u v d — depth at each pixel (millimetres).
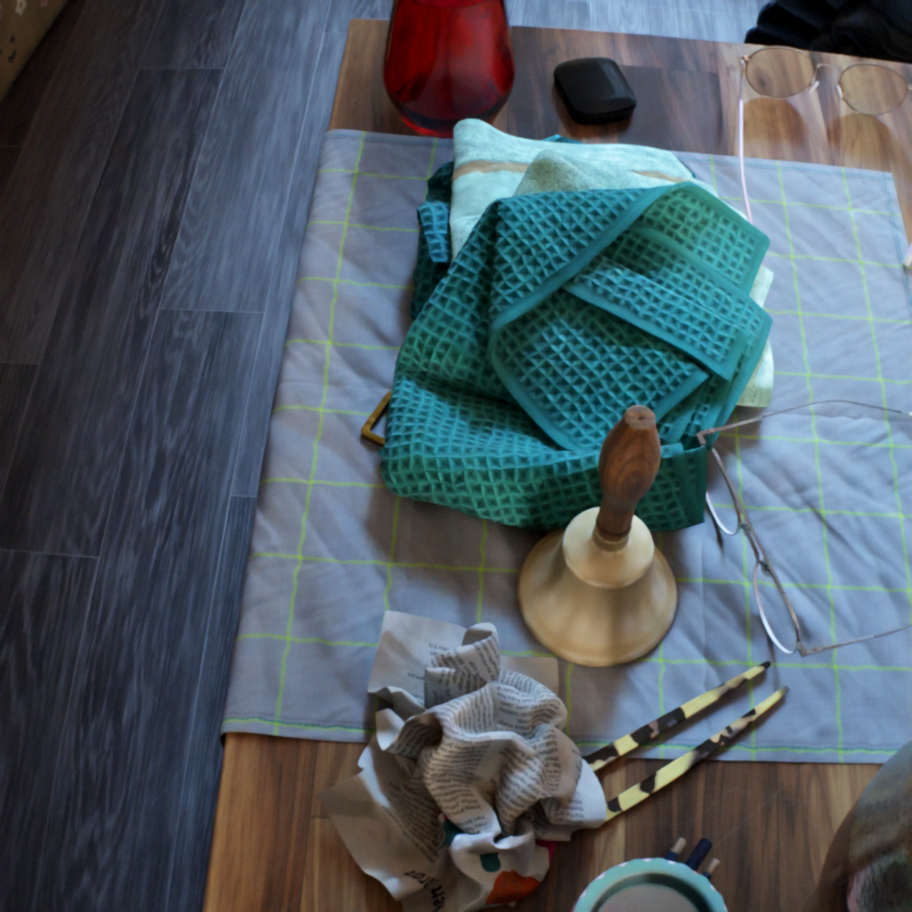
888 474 676
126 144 1887
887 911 376
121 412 1610
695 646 619
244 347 1669
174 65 1993
